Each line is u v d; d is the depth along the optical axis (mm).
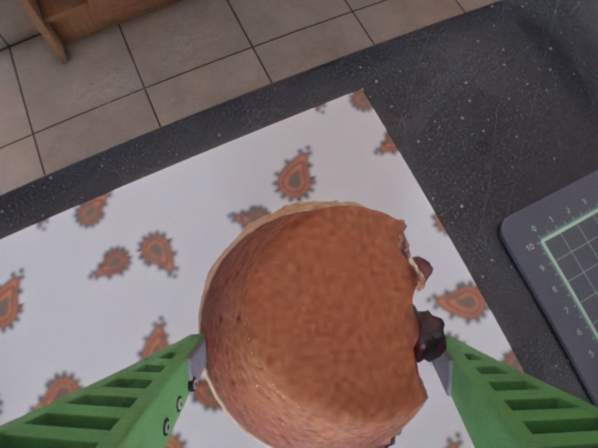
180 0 1346
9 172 1165
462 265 184
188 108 1235
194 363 109
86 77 1259
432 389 168
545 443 66
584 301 180
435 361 115
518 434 69
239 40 1308
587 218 191
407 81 213
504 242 189
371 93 210
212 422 163
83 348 170
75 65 1271
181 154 198
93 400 86
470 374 93
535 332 178
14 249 181
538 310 181
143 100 1240
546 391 83
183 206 188
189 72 1270
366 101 206
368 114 204
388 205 191
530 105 211
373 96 210
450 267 183
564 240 188
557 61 220
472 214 193
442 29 223
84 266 179
